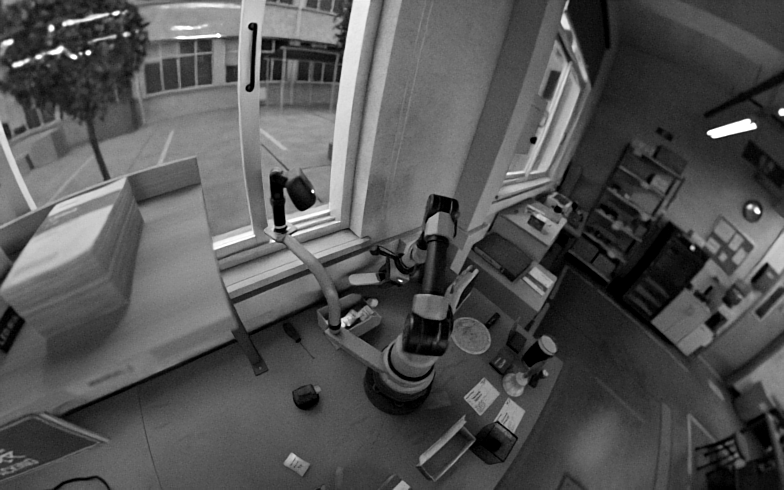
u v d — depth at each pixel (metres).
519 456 1.032
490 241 1.356
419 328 0.387
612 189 2.280
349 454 0.431
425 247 0.634
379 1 0.350
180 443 0.322
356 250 0.747
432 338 0.384
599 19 0.867
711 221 1.489
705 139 1.279
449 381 0.626
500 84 0.648
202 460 0.316
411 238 0.852
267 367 0.545
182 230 0.190
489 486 0.398
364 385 0.565
